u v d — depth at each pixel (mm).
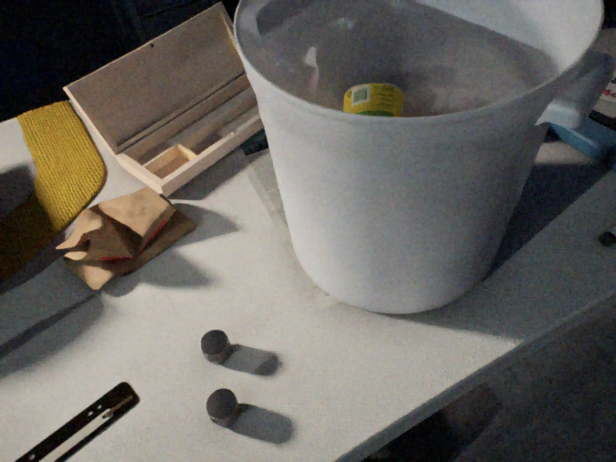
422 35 670
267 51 587
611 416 1306
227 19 936
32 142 910
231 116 909
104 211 781
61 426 607
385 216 507
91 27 2579
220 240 755
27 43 2486
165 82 895
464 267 599
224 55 950
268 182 820
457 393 618
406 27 667
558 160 801
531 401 1336
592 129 797
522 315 648
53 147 898
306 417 590
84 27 2582
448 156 443
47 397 631
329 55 673
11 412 624
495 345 626
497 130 430
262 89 469
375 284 605
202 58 928
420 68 701
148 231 746
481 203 512
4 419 620
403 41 680
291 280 703
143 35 2194
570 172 784
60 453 589
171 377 632
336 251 583
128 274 730
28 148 904
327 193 512
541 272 683
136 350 658
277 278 707
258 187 815
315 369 623
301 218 588
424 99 730
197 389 620
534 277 679
